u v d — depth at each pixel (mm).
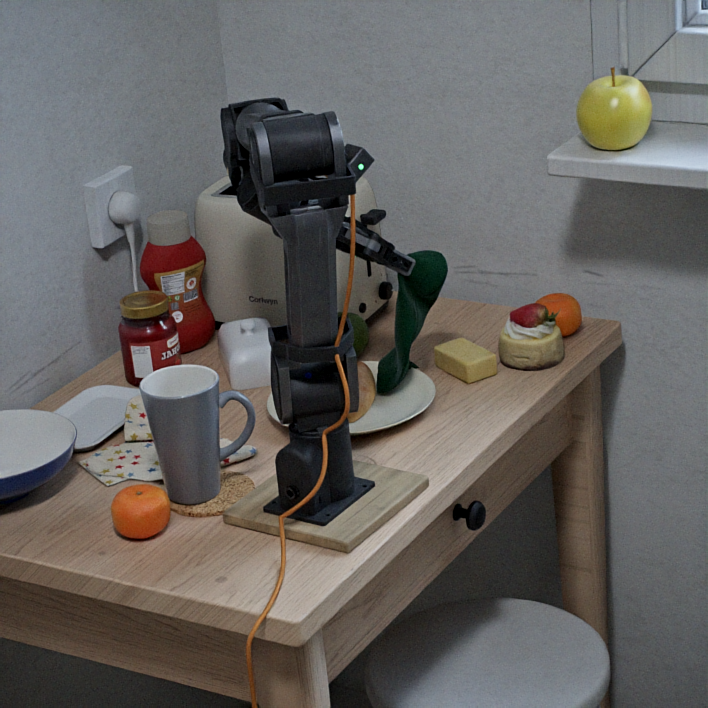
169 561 2071
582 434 2543
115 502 2112
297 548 2071
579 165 2342
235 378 2443
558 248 2579
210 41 2706
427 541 2235
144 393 2119
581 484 2575
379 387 2380
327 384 2071
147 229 2507
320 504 2099
